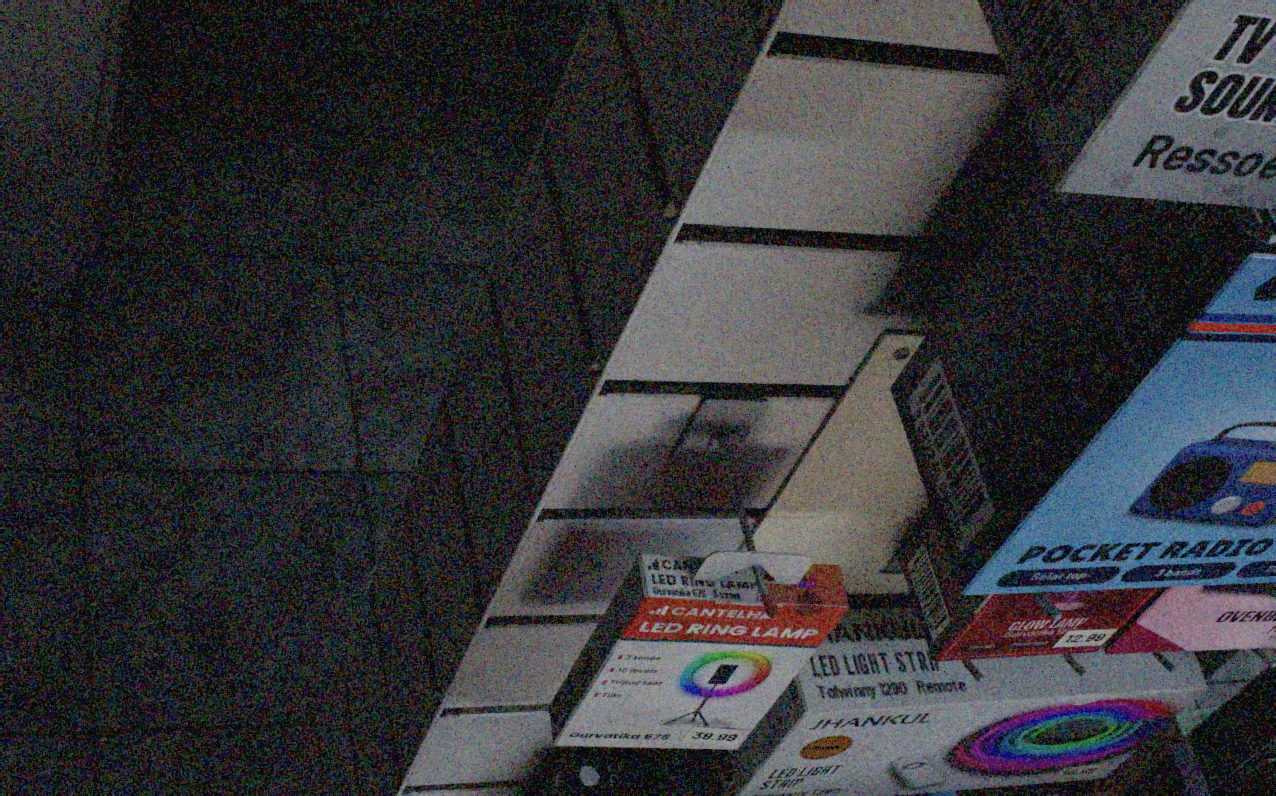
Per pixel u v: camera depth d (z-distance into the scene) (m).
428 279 2.508
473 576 0.963
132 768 1.979
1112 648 0.949
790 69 0.654
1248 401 0.634
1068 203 0.649
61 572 2.088
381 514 2.266
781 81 0.658
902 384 0.755
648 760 1.053
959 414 0.714
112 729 1.997
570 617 0.967
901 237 0.769
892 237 0.768
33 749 1.956
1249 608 0.945
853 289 0.770
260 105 2.601
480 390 0.953
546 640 0.973
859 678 0.960
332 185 2.554
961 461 0.713
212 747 2.021
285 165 2.549
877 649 0.974
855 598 0.996
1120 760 1.097
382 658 1.148
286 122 2.597
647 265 0.741
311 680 2.106
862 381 0.822
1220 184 0.532
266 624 2.130
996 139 0.708
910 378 0.749
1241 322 0.590
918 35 0.652
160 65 2.587
